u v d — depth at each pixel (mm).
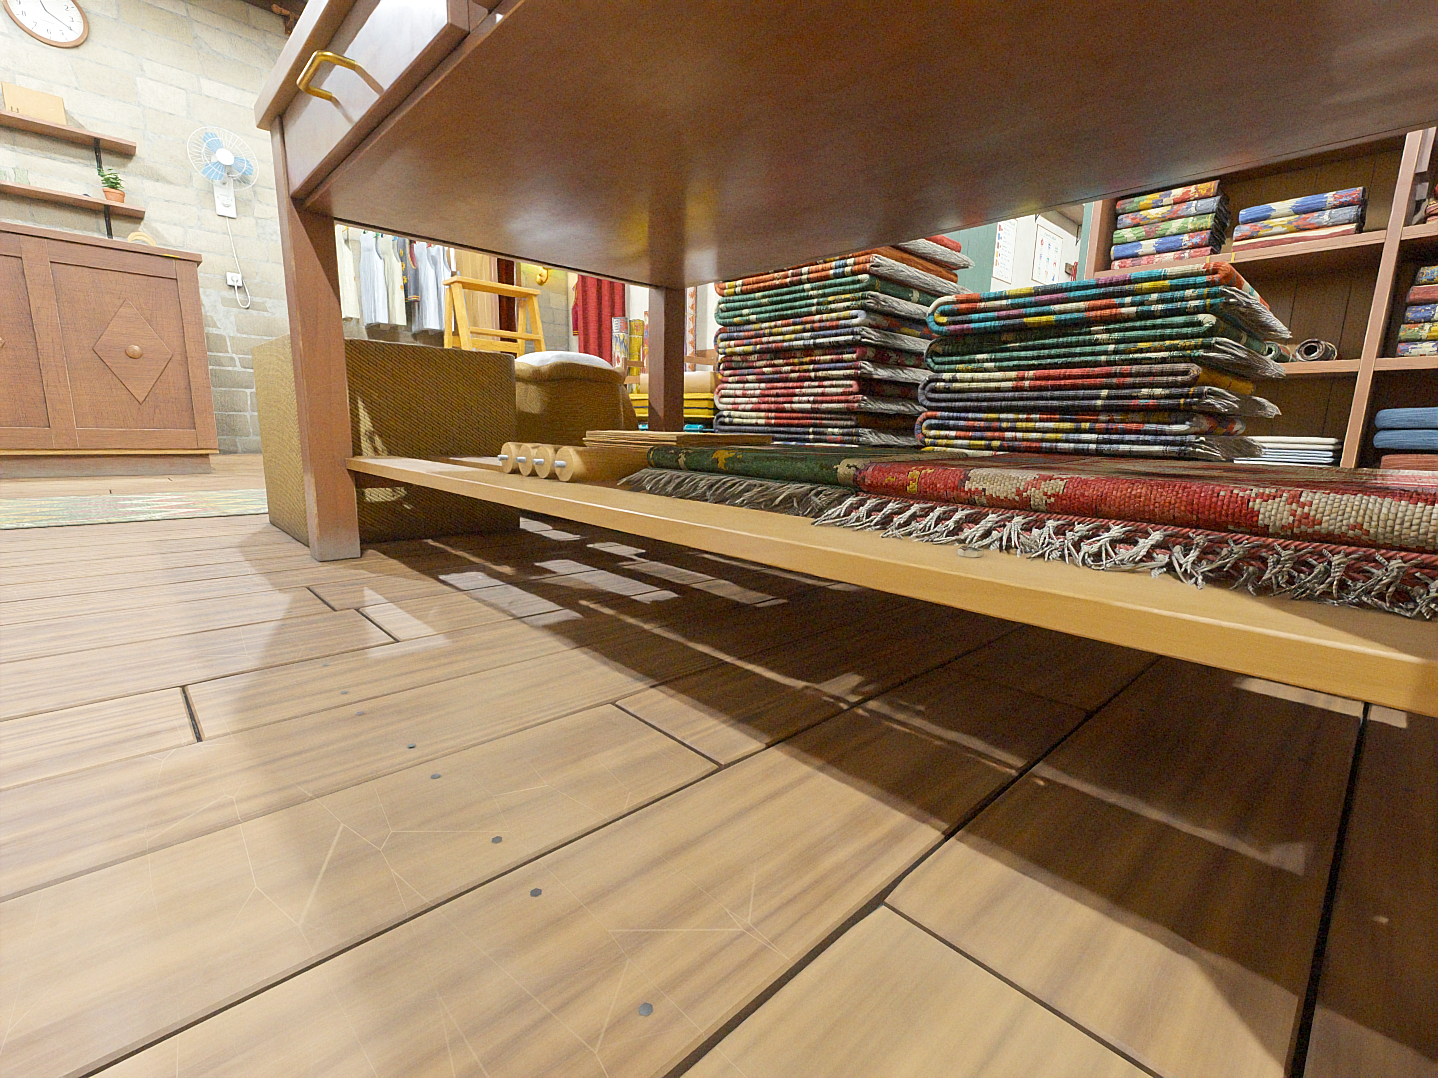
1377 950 345
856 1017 297
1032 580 330
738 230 1144
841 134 764
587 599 984
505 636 808
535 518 1795
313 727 561
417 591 1008
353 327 4733
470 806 450
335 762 505
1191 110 696
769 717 598
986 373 1291
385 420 1364
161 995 302
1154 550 368
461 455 1366
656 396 1697
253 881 375
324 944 331
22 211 3590
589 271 1504
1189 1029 296
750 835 425
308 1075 266
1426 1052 290
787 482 619
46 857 393
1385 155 2165
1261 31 561
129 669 678
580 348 4954
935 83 649
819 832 430
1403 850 430
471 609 918
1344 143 770
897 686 688
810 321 1582
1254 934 353
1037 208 1002
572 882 378
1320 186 2280
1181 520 362
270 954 325
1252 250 2102
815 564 415
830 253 1280
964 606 344
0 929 339
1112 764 529
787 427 1688
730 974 318
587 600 978
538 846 409
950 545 426
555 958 325
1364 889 391
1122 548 380
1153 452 1098
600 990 307
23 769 488
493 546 1381
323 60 772
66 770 488
